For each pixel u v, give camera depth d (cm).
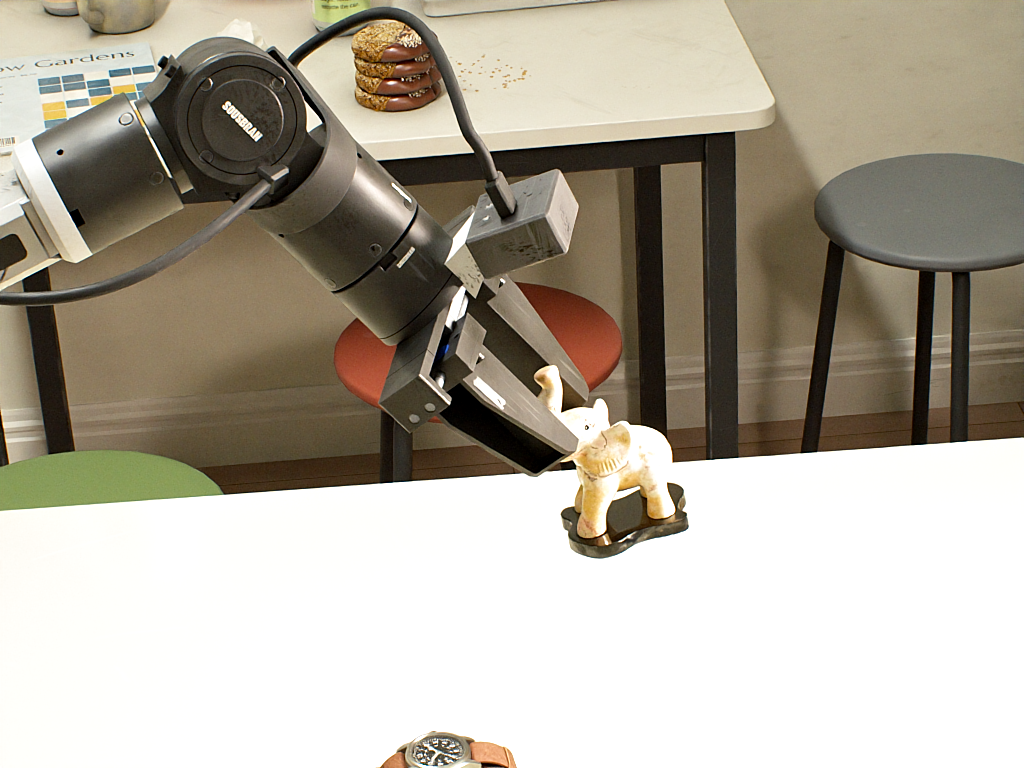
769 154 335.9
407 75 259.9
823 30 328.5
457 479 186.4
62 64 277.3
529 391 118.5
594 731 157.7
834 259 307.1
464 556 176.8
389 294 115.2
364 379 270.9
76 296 106.1
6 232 111.0
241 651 167.6
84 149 110.9
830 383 350.7
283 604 172.4
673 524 123.3
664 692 161.0
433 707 160.8
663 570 173.9
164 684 164.6
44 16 293.2
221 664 166.3
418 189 334.2
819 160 336.8
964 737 155.3
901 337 349.9
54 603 174.0
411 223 115.6
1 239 111.1
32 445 345.5
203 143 111.1
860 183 310.4
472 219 115.4
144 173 111.1
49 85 271.7
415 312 115.6
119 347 341.3
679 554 175.6
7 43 285.7
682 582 172.4
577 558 175.8
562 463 297.7
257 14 290.2
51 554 179.7
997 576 171.2
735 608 169.3
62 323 339.1
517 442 119.7
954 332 296.7
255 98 111.0
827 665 162.8
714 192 265.0
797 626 167.0
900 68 331.7
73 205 110.8
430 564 176.1
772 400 351.2
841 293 346.1
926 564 172.9
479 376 115.8
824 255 343.3
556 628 168.2
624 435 121.5
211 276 337.6
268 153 111.9
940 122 335.7
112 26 285.7
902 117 334.9
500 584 173.3
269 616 171.2
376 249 114.3
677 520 123.3
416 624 169.4
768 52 329.3
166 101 111.4
